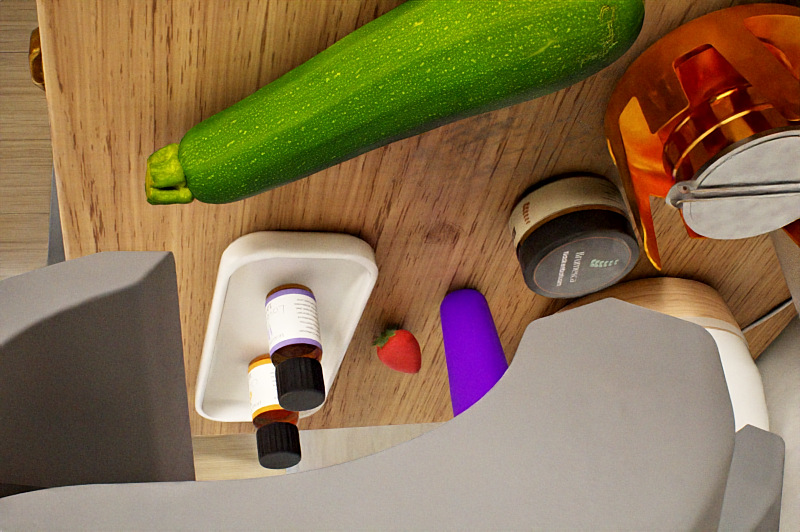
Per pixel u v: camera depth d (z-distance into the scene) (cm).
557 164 46.0
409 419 65.9
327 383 56.7
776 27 40.3
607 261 46.7
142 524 7.9
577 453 9.0
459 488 8.4
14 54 143.8
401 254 50.0
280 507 8.1
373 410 64.0
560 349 11.5
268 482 8.4
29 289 12.9
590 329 12.5
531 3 31.8
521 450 9.0
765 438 38.3
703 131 39.0
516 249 47.3
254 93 38.1
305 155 36.9
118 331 13.1
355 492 8.3
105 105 38.3
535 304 56.2
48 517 7.9
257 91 38.1
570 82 33.9
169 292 15.6
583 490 8.4
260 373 54.1
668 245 53.3
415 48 33.6
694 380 11.1
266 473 282.8
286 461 52.6
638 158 46.2
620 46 32.8
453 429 9.3
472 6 32.7
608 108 42.0
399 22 34.1
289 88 36.4
